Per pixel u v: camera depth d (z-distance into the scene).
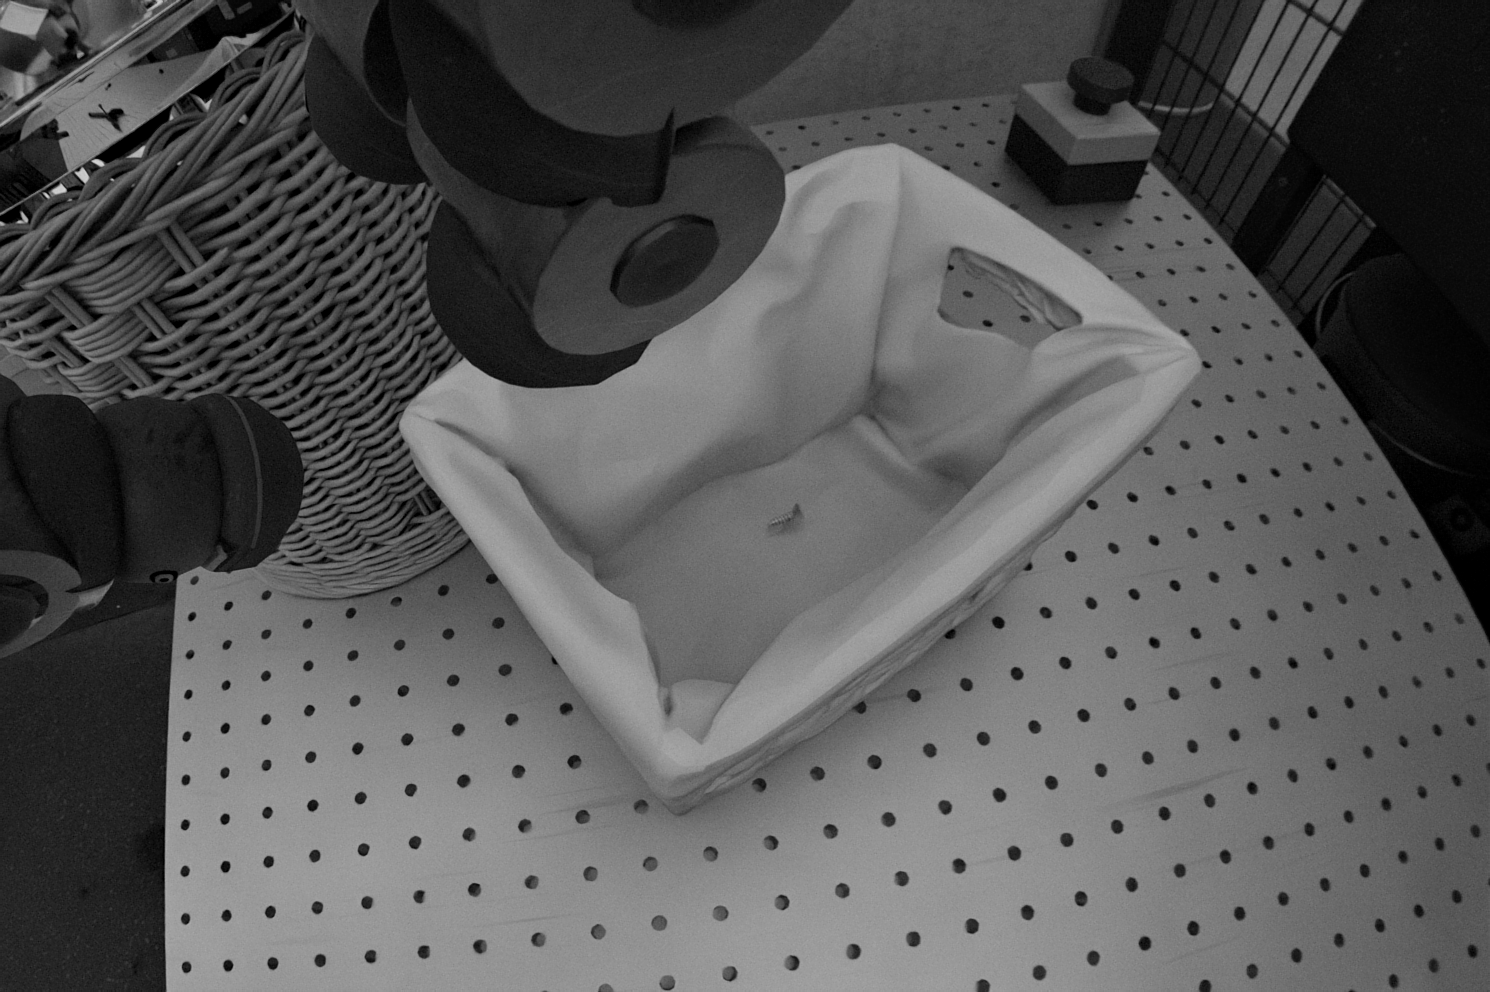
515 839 0.322
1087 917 0.229
